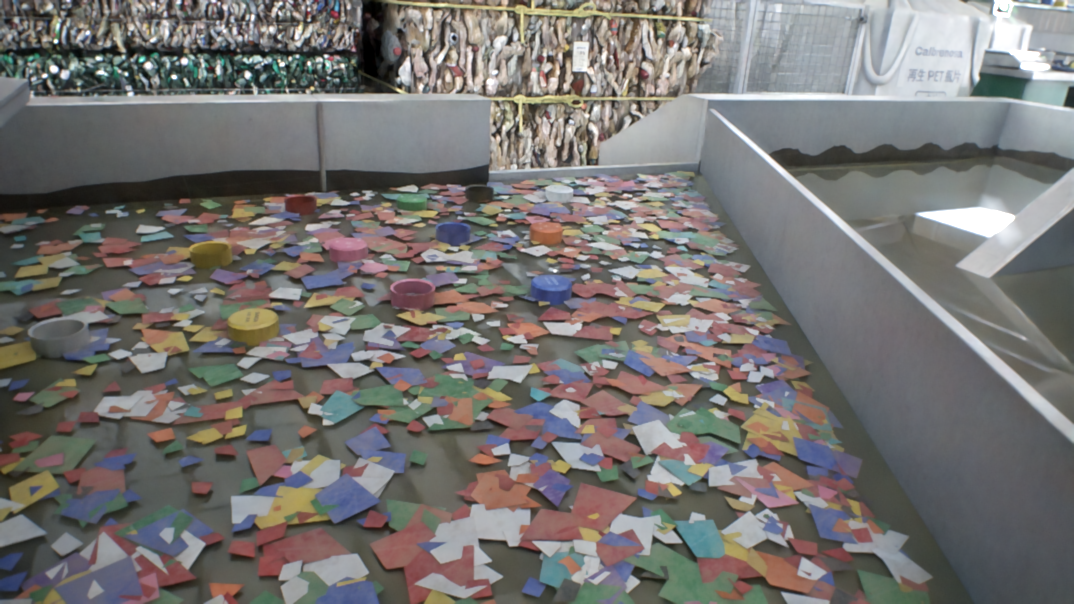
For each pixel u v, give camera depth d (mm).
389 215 722
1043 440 250
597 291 563
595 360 456
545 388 421
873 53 4039
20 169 677
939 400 324
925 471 330
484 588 275
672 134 1064
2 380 393
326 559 284
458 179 872
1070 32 21004
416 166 844
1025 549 255
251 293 522
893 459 363
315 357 438
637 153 1152
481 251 636
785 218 586
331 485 325
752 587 281
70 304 487
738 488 341
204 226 658
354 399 395
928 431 331
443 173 861
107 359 421
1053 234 676
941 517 313
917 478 337
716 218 779
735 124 1020
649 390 423
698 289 579
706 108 989
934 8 4109
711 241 701
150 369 413
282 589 268
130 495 311
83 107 680
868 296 411
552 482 338
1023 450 261
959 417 306
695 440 377
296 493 319
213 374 413
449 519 309
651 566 290
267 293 525
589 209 784
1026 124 1244
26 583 263
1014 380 275
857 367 418
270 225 673
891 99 1143
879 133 1150
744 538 308
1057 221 670
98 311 480
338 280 554
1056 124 1199
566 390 418
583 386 424
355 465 341
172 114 715
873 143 1153
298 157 783
